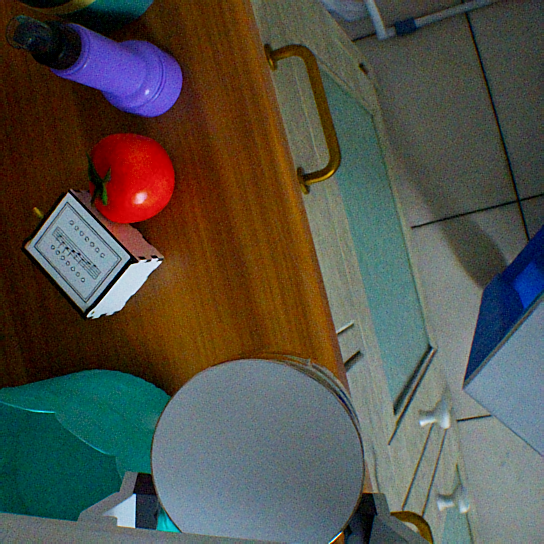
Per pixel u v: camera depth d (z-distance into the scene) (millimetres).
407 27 1196
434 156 1218
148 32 460
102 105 478
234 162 443
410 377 865
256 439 253
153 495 263
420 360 976
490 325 572
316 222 552
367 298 726
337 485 247
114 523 244
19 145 509
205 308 459
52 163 498
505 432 1205
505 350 422
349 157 827
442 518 816
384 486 563
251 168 439
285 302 437
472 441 1230
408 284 1037
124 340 486
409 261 1099
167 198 435
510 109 1160
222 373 255
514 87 1154
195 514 259
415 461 730
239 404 254
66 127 491
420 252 1242
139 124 468
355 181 825
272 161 433
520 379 419
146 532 229
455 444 1076
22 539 221
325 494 248
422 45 1209
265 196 437
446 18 1188
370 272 776
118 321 487
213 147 448
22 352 522
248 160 440
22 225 513
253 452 253
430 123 1216
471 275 1210
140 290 478
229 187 446
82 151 487
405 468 673
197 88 449
